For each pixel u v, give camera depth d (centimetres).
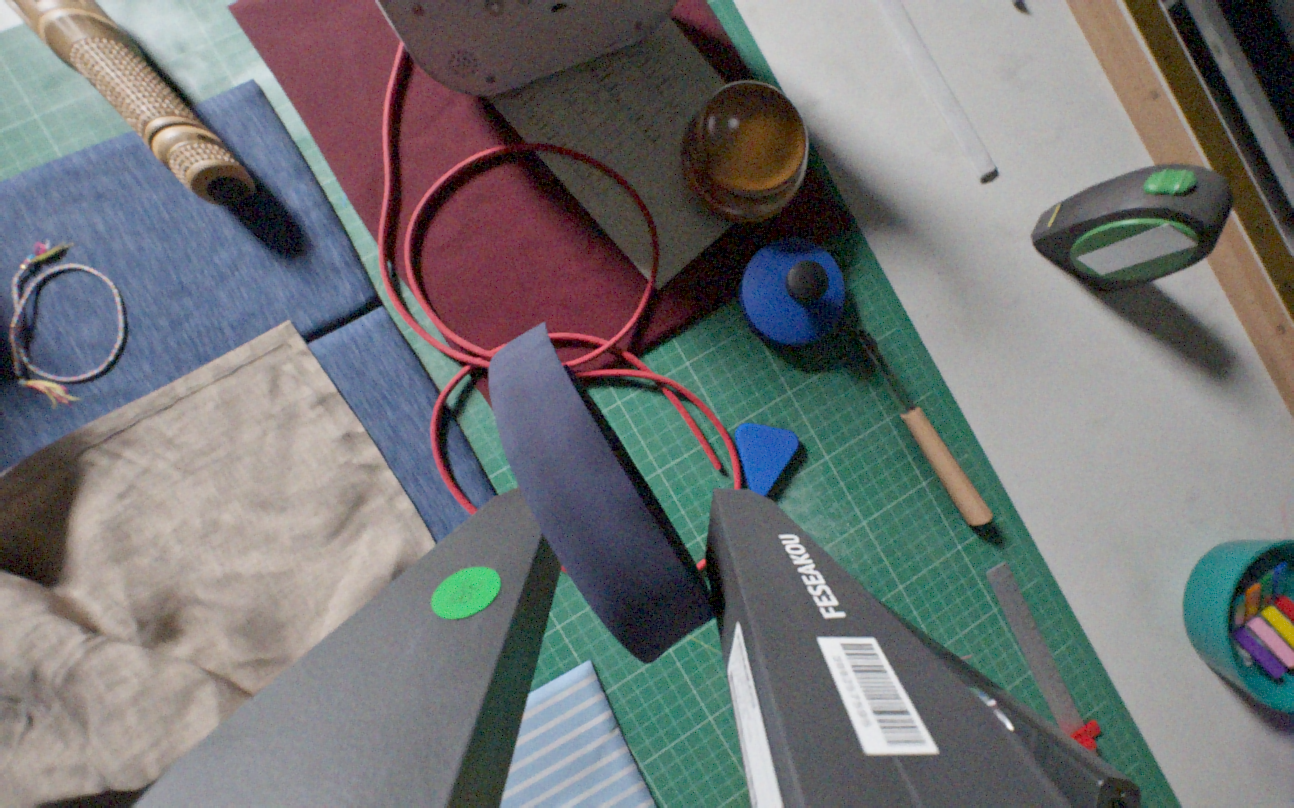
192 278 21.6
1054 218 26.1
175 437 21.2
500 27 19.9
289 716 5.0
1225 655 25.4
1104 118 28.3
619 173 24.2
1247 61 93.0
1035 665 26.1
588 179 24.0
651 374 23.4
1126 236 23.3
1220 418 28.5
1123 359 27.9
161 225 21.5
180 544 20.4
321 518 21.6
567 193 23.9
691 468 24.3
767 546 8.4
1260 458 28.8
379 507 22.1
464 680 5.5
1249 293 28.4
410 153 23.0
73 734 17.6
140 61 20.1
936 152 26.9
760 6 25.9
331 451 21.8
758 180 21.3
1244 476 28.6
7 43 21.2
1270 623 27.3
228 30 22.4
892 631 6.7
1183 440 28.2
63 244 21.0
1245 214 29.2
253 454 21.5
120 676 17.3
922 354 26.0
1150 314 28.2
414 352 22.8
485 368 23.1
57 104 21.4
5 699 17.7
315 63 22.6
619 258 24.1
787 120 21.5
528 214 23.6
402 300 22.9
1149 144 28.3
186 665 18.6
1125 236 23.3
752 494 10.2
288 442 21.7
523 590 7.1
